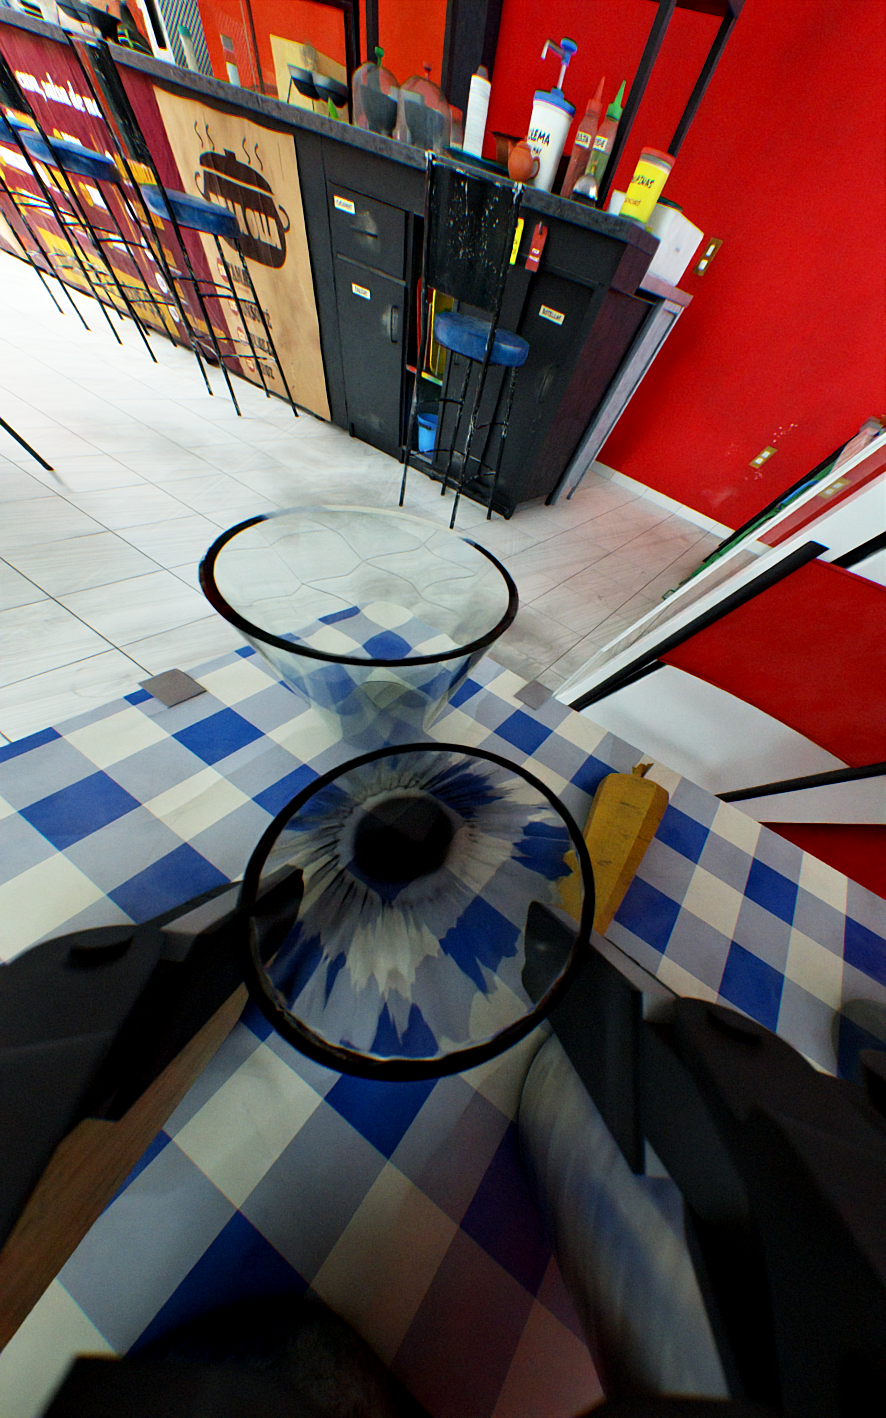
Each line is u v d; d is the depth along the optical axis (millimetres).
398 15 1673
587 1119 86
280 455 1681
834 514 273
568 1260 73
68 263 2208
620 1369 56
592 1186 75
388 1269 85
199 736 150
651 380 2028
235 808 136
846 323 1512
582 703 493
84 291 2413
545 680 1183
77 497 1196
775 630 323
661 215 979
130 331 2175
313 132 1111
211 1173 87
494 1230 92
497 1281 87
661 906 151
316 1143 94
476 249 838
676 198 1554
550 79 1540
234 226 1330
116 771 135
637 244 951
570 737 195
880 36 1117
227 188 1367
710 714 505
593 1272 66
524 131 1683
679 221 997
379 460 1891
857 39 1139
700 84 950
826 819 533
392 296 1323
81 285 2305
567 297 1083
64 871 114
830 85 1210
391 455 1935
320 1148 93
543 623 1366
